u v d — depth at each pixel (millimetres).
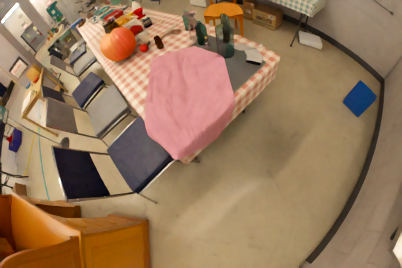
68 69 2777
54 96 1109
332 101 1272
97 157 1555
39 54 5680
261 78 693
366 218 514
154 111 707
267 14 1722
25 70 1499
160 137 641
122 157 965
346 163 1003
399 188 340
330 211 888
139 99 763
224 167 1262
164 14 1173
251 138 1316
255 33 1903
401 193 302
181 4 2817
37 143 2000
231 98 651
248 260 899
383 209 401
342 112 1198
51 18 5903
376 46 933
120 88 836
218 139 1374
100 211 1284
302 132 1232
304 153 1155
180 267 962
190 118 654
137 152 958
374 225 398
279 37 1796
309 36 1615
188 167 1322
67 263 355
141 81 818
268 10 1740
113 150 1002
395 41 588
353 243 470
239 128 1376
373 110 1085
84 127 1799
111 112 1156
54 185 1530
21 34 4709
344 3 951
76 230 507
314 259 688
